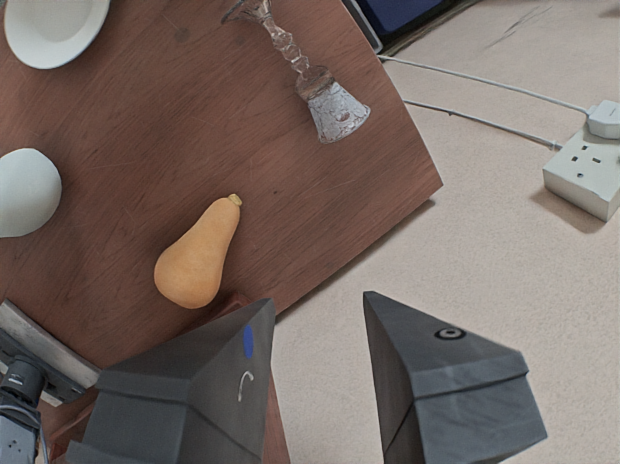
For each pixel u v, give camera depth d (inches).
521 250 10.12
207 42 8.64
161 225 11.32
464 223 12.82
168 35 8.15
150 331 13.69
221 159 10.78
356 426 9.59
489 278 10.35
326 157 11.82
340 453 9.12
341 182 12.53
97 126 8.83
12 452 6.20
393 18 31.74
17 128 7.67
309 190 12.33
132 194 10.40
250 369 3.73
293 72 9.91
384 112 11.49
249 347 3.79
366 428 9.33
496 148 14.40
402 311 3.79
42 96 7.56
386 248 14.91
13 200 6.52
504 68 18.83
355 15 31.34
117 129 9.12
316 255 14.00
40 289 10.88
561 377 6.46
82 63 7.61
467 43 25.94
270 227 12.68
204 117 9.87
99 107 8.54
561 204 9.95
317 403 11.22
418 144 12.57
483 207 12.66
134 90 8.69
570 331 7.10
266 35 9.03
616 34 12.47
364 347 11.86
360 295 13.92
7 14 5.05
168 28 8.03
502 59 19.84
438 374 1.97
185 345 2.98
